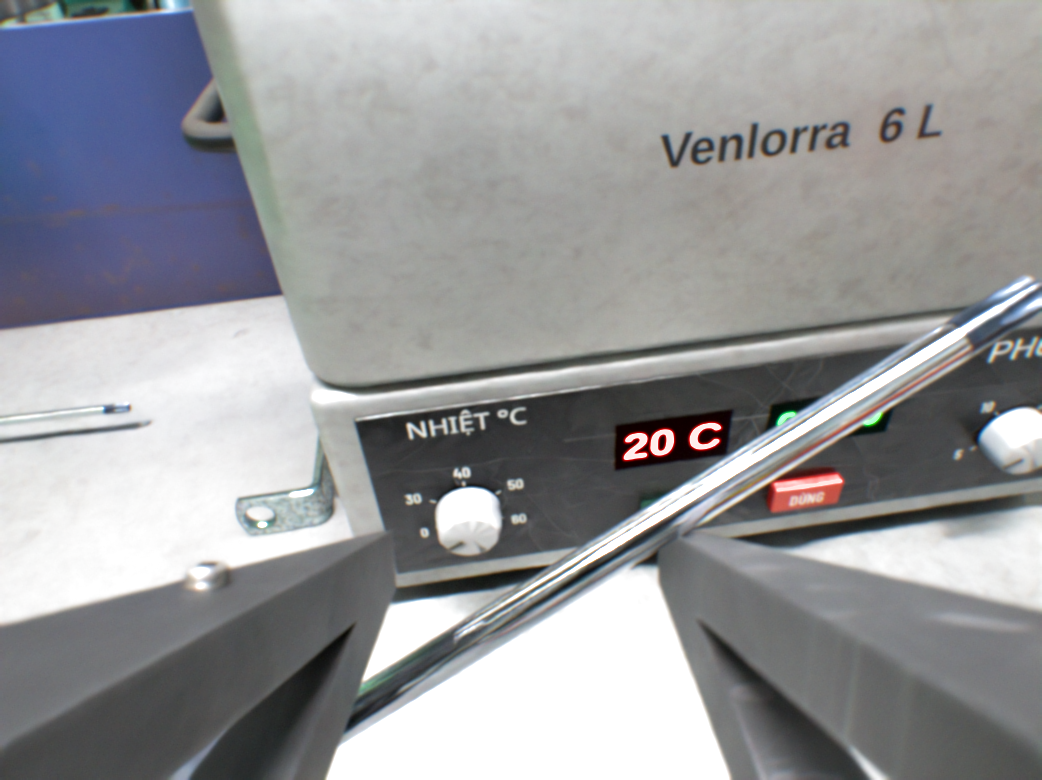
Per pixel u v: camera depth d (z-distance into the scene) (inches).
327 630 3.35
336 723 3.49
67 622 2.40
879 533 13.43
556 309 9.31
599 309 9.40
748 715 3.19
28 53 16.89
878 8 7.51
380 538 4.12
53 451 16.81
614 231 8.72
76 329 20.99
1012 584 12.41
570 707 11.23
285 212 8.10
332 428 10.05
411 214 8.24
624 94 7.71
